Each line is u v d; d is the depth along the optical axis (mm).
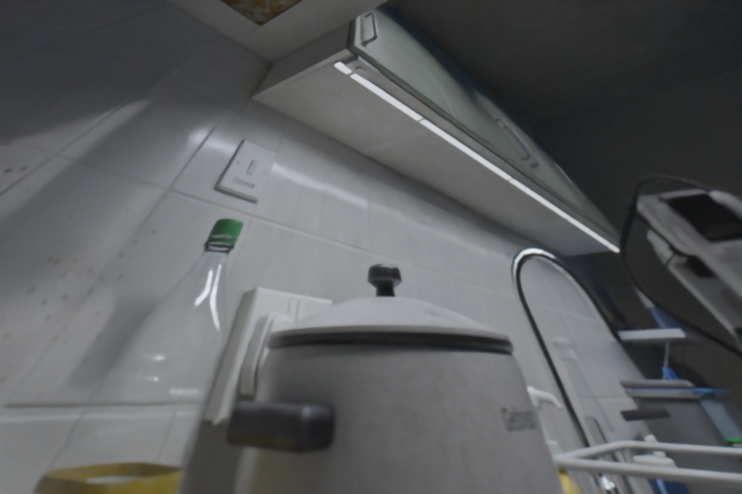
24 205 227
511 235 875
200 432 208
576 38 1518
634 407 660
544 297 736
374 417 146
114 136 307
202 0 528
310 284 341
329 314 209
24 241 214
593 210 998
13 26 314
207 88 445
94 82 332
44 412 174
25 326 190
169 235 279
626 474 236
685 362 991
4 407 168
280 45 596
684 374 974
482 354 179
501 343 193
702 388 937
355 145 597
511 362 189
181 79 423
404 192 627
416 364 163
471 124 602
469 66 1658
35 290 202
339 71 457
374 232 476
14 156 243
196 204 315
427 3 1389
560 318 716
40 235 222
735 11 1401
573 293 892
